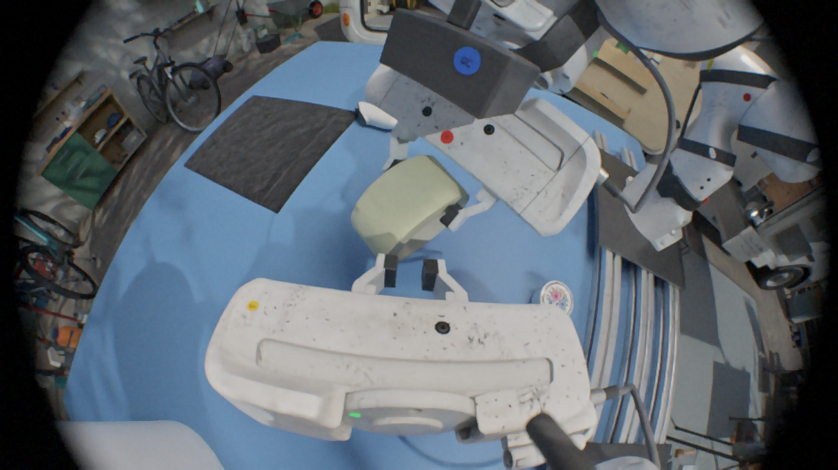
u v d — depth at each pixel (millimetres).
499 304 137
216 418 240
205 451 198
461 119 162
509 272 380
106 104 1039
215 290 328
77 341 325
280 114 511
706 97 179
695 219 1681
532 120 140
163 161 1515
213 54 2049
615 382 304
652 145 952
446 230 403
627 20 78
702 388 941
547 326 126
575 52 107
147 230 357
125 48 936
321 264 365
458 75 87
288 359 93
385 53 100
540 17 96
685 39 52
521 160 152
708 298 1280
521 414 84
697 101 595
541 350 112
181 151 1567
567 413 84
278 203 401
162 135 1688
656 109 801
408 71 99
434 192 191
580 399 89
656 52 81
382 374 97
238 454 221
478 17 122
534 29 102
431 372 101
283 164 439
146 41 1126
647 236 375
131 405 200
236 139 472
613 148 564
